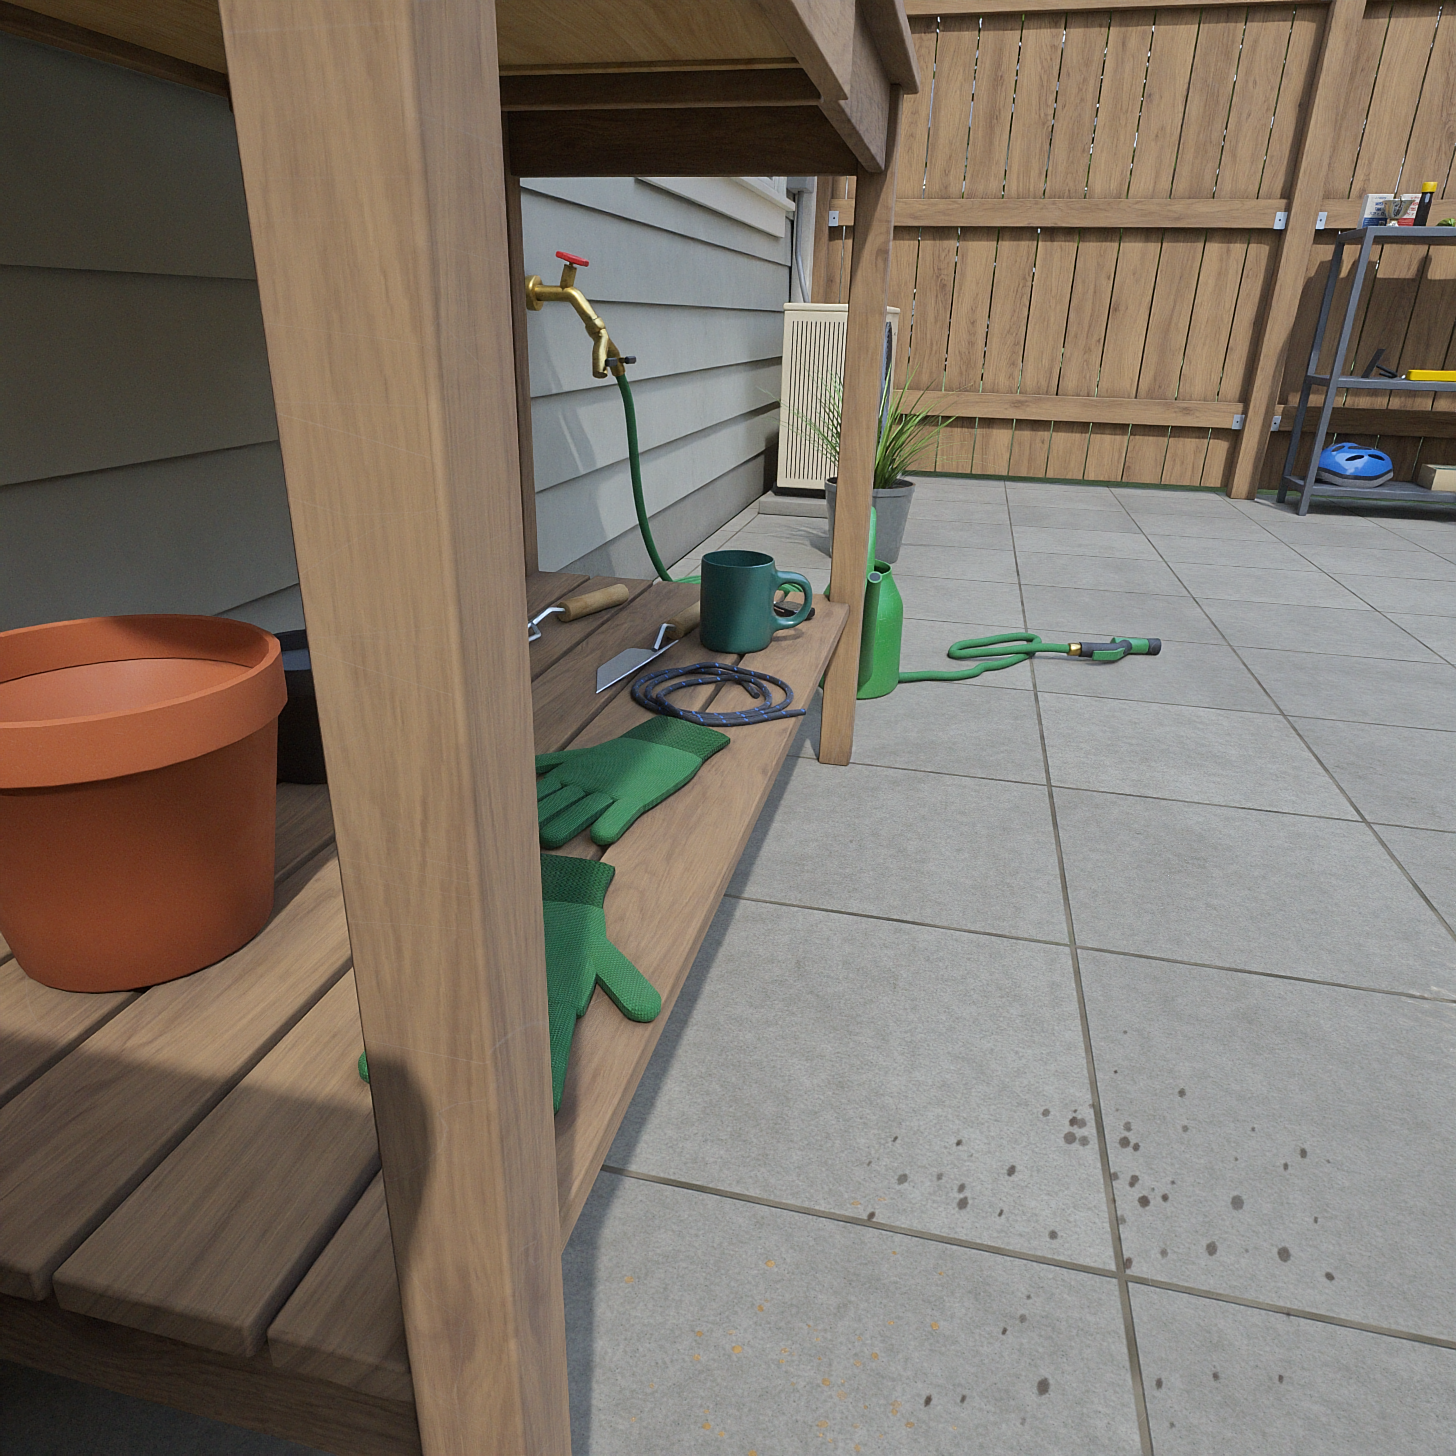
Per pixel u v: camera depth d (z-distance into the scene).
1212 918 1.096
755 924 1.064
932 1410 0.594
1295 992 0.977
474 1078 0.298
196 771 0.521
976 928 1.067
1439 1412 0.600
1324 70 3.275
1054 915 1.094
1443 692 1.805
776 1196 0.736
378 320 0.220
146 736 0.491
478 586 0.252
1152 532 3.146
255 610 1.057
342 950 0.598
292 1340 0.374
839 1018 0.924
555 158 1.245
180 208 0.894
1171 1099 0.837
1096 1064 0.875
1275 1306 0.662
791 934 1.049
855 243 1.192
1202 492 3.936
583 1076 0.504
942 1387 0.607
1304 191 3.405
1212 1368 0.622
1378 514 3.556
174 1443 0.567
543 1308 0.365
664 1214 0.719
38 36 0.651
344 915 0.632
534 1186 0.341
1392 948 1.050
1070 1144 0.789
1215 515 3.459
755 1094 0.832
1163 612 2.267
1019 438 3.976
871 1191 0.742
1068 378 3.857
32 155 0.753
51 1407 0.583
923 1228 0.713
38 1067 0.504
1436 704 1.746
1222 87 3.420
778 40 0.640
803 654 1.145
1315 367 3.550
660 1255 0.687
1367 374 3.380
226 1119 0.472
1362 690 1.805
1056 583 2.497
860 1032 0.907
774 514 3.266
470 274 0.231
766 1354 0.623
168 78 0.763
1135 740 1.562
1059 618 2.200
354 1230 0.417
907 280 3.862
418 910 0.279
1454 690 1.817
